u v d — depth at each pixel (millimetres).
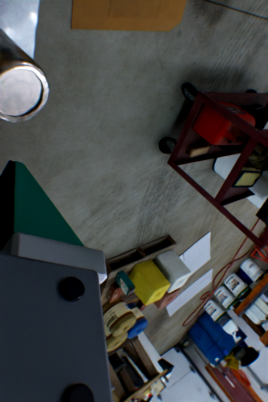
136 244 2694
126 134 1731
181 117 1927
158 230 2777
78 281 82
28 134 1360
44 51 1172
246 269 5858
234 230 4199
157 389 3219
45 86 159
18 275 75
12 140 1333
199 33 1573
